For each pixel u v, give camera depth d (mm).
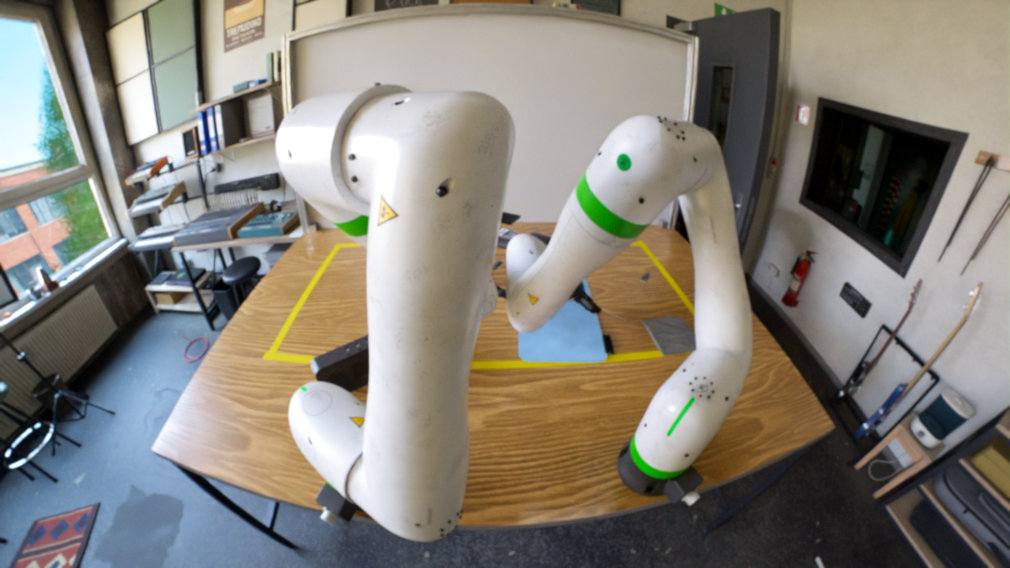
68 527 485
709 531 990
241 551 795
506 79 1264
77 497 605
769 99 1036
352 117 242
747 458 562
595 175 448
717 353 525
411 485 290
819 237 1827
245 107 1767
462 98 209
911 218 1965
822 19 1217
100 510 621
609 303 1082
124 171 1589
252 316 953
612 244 492
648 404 736
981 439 393
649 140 370
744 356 527
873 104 1068
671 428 449
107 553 501
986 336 530
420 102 214
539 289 648
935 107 676
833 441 1207
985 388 505
